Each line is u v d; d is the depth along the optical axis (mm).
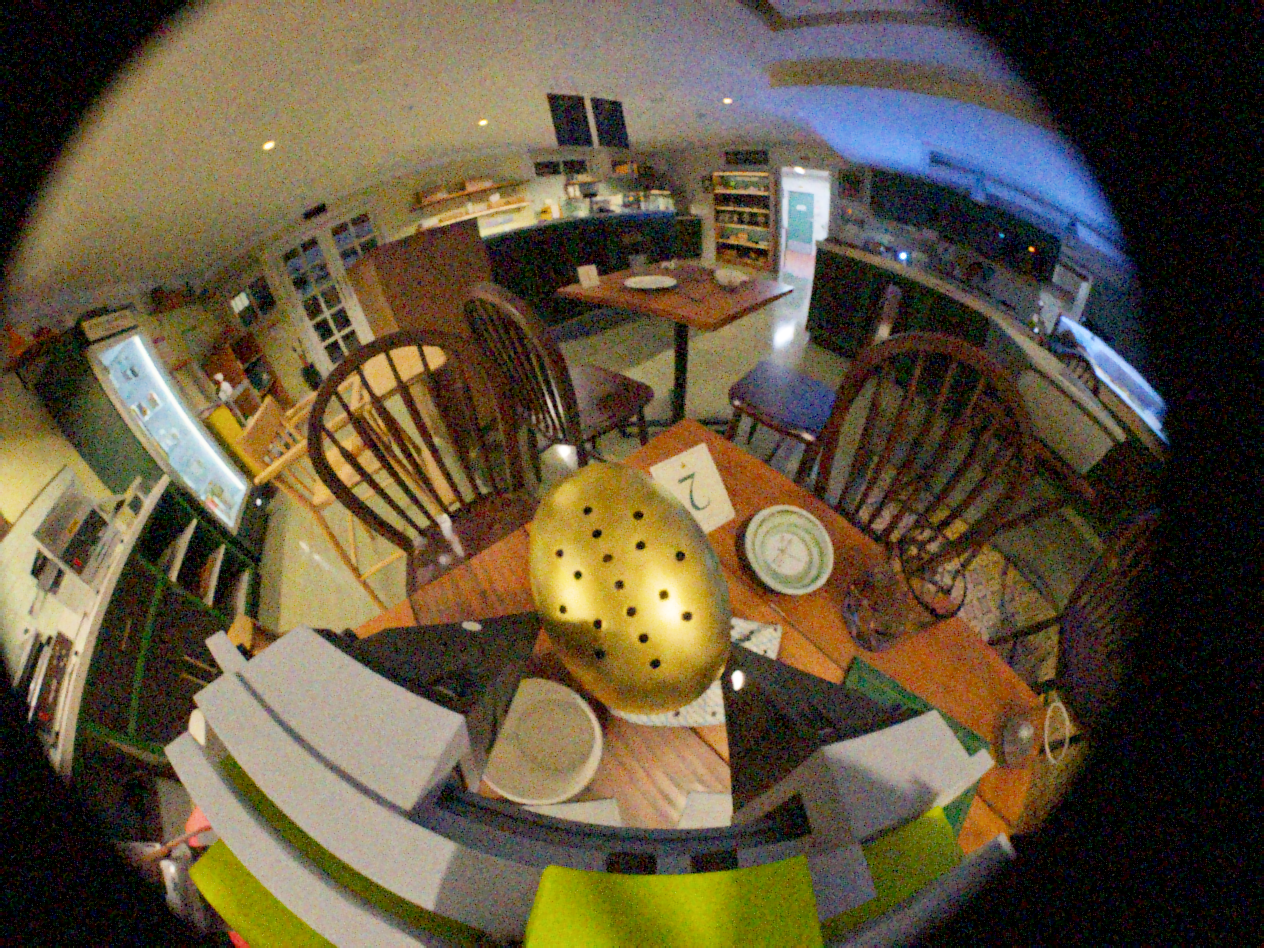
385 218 2675
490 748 52
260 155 634
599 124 1744
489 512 747
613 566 80
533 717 184
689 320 711
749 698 57
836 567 218
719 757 139
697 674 64
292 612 1033
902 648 135
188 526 758
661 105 1762
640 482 94
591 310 2671
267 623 978
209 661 501
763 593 227
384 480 1641
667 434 398
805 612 201
